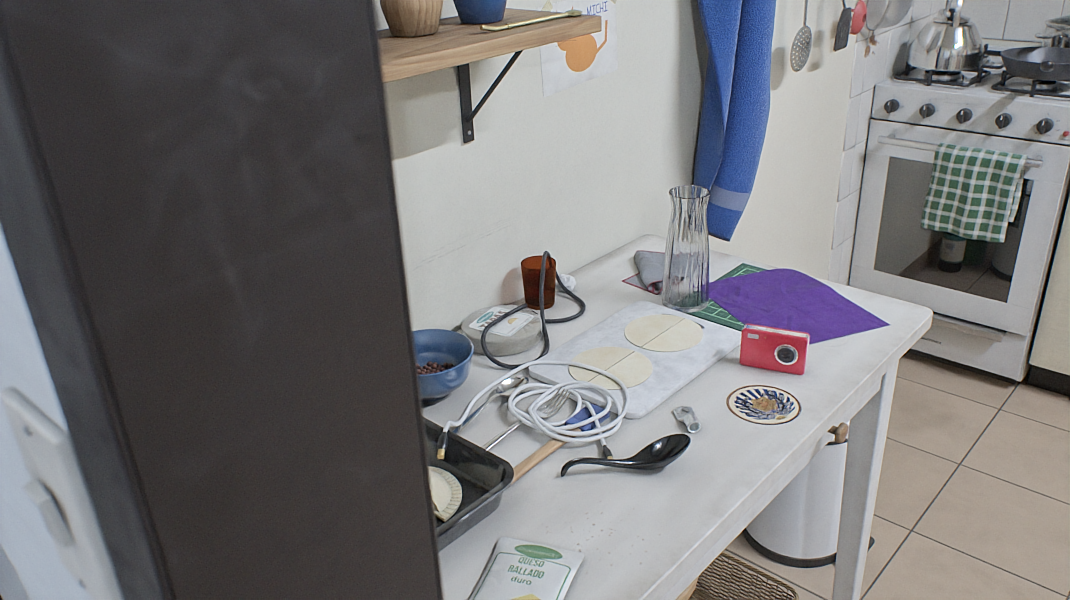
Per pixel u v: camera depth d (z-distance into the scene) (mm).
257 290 384
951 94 2391
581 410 1207
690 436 1158
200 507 392
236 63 349
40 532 559
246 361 390
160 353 358
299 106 375
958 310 2585
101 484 394
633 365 1305
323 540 455
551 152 1532
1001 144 2344
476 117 1373
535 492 1066
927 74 2527
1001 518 2096
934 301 2624
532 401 1251
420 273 1373
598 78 1575
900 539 2046
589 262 1708
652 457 1107
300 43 368
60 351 362
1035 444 2353
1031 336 2513
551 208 1574
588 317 1480
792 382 1268
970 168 2349
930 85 2470
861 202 2669
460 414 1228
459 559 966
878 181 2610
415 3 1088
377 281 435
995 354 2567
